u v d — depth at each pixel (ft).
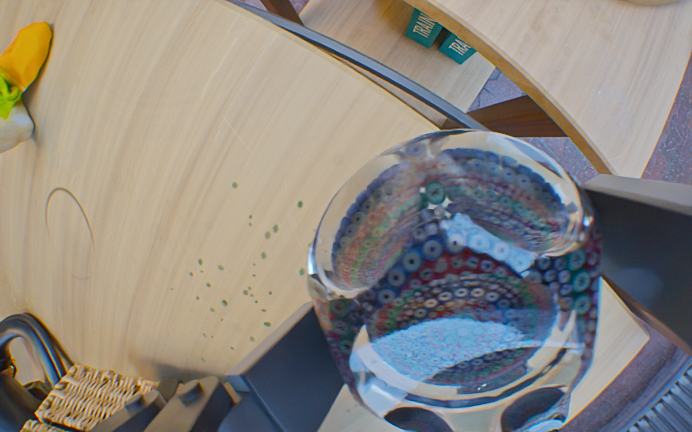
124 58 0.331
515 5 0.556
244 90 0.337
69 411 0.240
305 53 0.323
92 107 0.351
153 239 0.395
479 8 0.568
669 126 2.671
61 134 0.365
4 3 0.296
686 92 2.487
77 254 0.421
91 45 0.325
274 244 0.381
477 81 2.208
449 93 2.251
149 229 0.391
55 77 0.340
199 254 0.393
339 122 0.341
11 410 0.342
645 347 3.586
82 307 0.457
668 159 2.785
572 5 0.533
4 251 0.461
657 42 0.513
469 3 0.567
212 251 0.390
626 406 4.035
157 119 0.351
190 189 0.371
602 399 3.934
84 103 0.350
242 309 0.410
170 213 0.382
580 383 0.422
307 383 0.171
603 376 0.418
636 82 0.559
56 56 0.330
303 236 0.376
